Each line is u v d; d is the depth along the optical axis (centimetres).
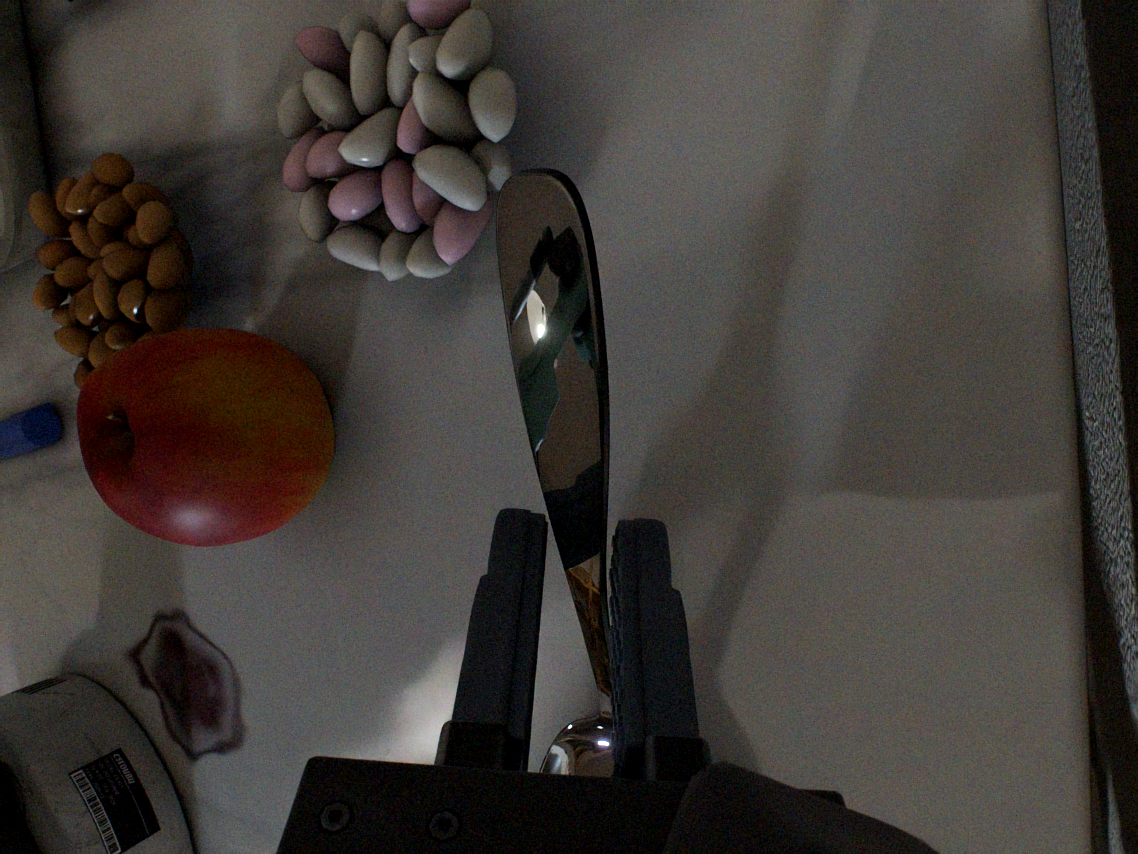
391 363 23.9
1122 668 31.9
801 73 16.9
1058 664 16.0
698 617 20.0
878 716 18.0
